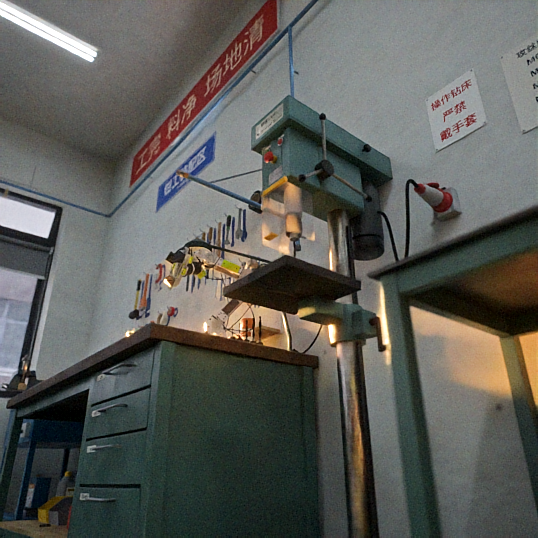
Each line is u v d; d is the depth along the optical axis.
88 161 4.994
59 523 2.337
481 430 1.322
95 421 1.751
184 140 3.733
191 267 2.031
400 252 1.715
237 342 1.664
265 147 1.621
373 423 1.615
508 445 1.256
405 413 0.870
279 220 2.362
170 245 3.409
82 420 3.063
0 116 4.509
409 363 0.901
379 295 1.741
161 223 3.661
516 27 1.571
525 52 1.515
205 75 3.686
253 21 3.229
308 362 1.858
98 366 1.822
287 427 1.711
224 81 3.357
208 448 1.481
